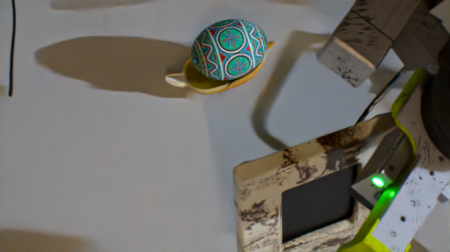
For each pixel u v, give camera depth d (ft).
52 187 3.117
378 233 2.071
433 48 2.070
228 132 3.151
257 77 3.236
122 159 3.141
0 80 3.323
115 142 3.172
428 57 2.073
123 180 3.106
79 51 3.348
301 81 3.213
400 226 2.089
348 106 3.155
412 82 2.210
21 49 3.374
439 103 2.079
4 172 3.158
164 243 2.994
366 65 1.983
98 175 3.122
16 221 3.074
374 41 1.996
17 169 3.159
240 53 3.112
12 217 3.081
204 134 3.155
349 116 3.138
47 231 3.048
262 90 3.211
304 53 3.262
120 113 3.220
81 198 3.090
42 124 3.228
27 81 3.311
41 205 3.092
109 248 3.003
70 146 3.180
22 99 3.280
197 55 3.131
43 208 3.086
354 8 2.011
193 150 3.132
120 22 3.388
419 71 2.222
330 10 3.332
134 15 3.397
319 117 3.146
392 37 2.008
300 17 3.330
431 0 2.072
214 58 3.111
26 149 3.190
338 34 1.983
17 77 3.322
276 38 3.300
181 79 3.206
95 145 3.173
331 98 3.174
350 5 3.334
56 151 3.176
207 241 2.984
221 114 3.184
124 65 3.305
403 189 2.111
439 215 2.954
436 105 2.087
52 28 3.403
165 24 3.367
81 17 3.413
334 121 3.134
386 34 2.007
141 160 3.133
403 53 2.096
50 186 3.120
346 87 3.188
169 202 3.056
